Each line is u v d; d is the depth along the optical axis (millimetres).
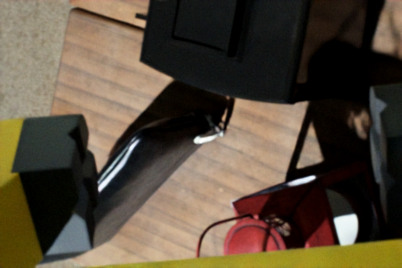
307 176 554
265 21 463
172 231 609
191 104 591
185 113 594
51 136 153
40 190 148
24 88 1843
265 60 465
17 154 150
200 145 585
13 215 147
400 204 150
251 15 467
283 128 559
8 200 145
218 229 590
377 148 158
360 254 111
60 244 155
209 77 483
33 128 155
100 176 538
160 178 576
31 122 157
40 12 1802
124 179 538
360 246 113
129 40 612
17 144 152
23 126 156
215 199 589
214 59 481
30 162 148
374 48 524
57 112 650
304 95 476
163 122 542
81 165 154
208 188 591
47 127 155
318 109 546
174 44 480
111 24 619
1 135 154
